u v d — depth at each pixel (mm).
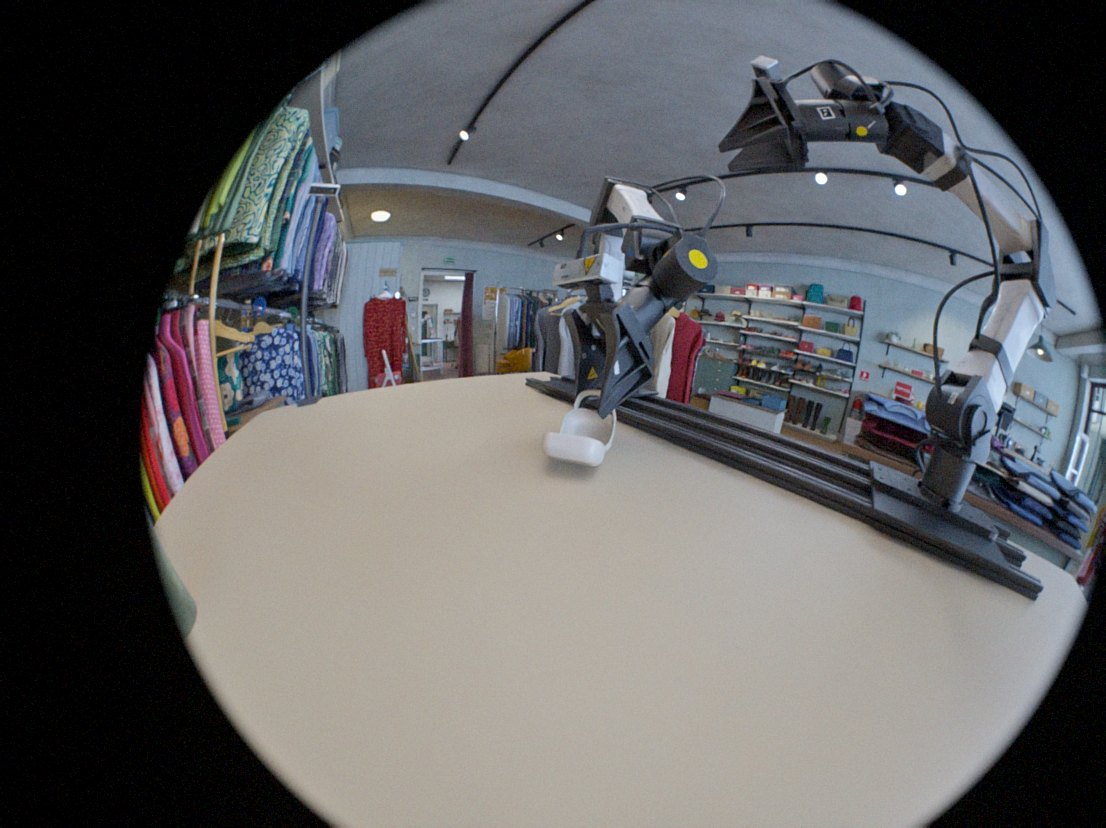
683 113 1109
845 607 129
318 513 138
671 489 266
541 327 1722
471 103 813
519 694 81
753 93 120
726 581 158
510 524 190
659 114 1157
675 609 137
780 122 128
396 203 1982
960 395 153
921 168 96
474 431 352
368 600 97
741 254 4055
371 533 143
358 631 78
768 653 107
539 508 214
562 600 136
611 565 166
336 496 164
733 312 4336
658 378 1607
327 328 1337
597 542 185
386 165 1169
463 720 62
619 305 255
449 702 68
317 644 57
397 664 73
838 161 1094
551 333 1742
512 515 200
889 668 78
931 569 143
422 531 162
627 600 141
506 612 121
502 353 5137
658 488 266
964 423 149
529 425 398
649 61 607
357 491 180
